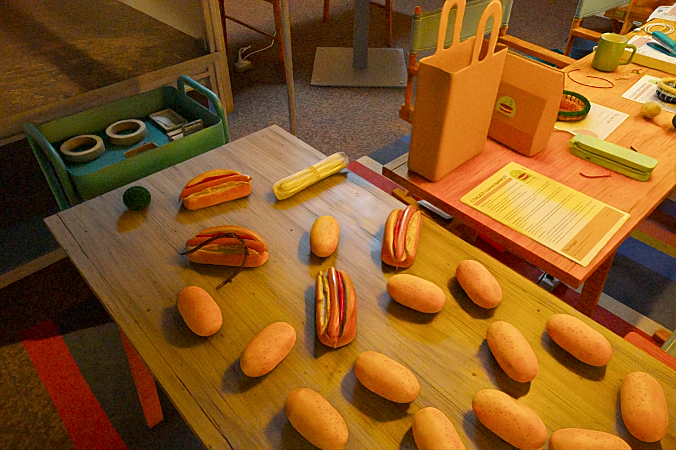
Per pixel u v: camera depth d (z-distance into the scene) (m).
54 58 1.711
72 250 0.965
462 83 0.986
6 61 1.687
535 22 4.199
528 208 1.044
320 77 3.290
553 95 1.103
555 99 1.119
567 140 1.261
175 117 1.470
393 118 2.900
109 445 1.418
